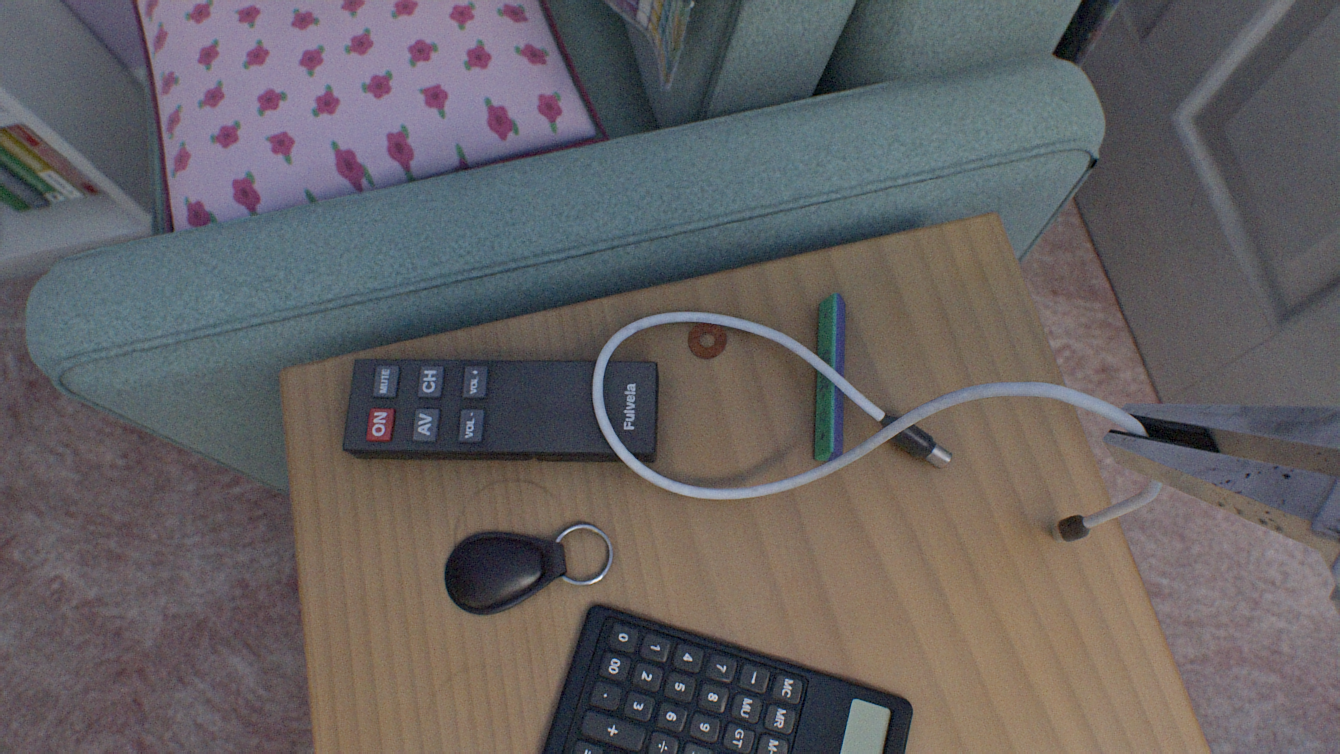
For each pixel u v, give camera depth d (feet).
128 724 3.377
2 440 3.750
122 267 1.796
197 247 1.809
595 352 1.643
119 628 3.492
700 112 2.125
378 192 1.881
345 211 1.833
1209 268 3.198
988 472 1.556
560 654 1.473
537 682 1.460
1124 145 3.533
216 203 2.203
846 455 1.387
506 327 1.663
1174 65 3.144
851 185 1.860
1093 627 1.470
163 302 1.772
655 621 1.470
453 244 1.803
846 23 1.932
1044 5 1.808
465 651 1.478
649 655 1.448
